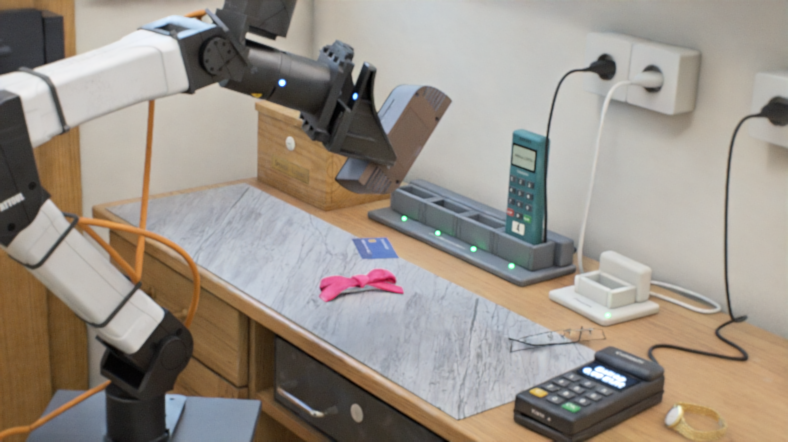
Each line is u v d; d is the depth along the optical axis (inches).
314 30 92.09
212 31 48.46
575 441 51.55
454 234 73.77
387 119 55.09
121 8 82.23
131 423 51.20
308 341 60.89
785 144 60.13
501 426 53.08
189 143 88.35
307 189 79.90
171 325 50.84
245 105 90.38
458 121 81.19
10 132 42.98
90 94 45.80
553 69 73.75
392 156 53.91
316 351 60.47
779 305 64.05
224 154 90.43
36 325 83.00
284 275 68.11
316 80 51.91
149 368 50.48
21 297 81.75
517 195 69.44
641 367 55.03
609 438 52.49
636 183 70.20
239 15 50.11
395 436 59.31
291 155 80.69
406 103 55.08
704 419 54.48
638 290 65.11
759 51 62.43
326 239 73.79
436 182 84.00
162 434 52.27
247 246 72.11
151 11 83.64
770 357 60.89
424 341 60.74
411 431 58.23
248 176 92.28
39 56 76.64
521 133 68.47
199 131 88.58
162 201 79.11
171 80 47.77
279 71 51.27
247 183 83.66
